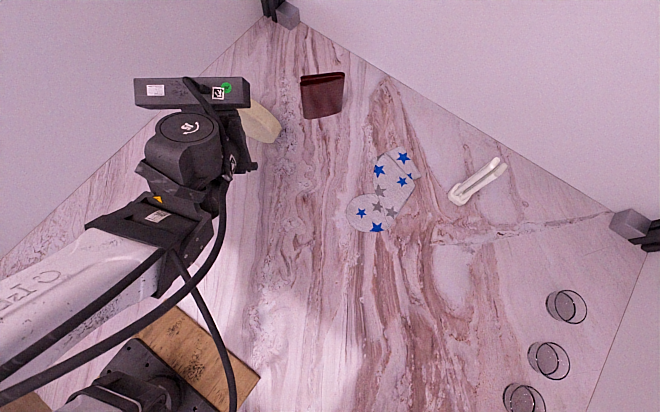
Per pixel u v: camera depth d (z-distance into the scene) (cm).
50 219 55.1
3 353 16.7
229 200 57.4
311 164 60.2
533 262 55.8
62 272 21.1
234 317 51.2
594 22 37.8
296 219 56.7
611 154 50.2
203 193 30.5
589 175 56.1
